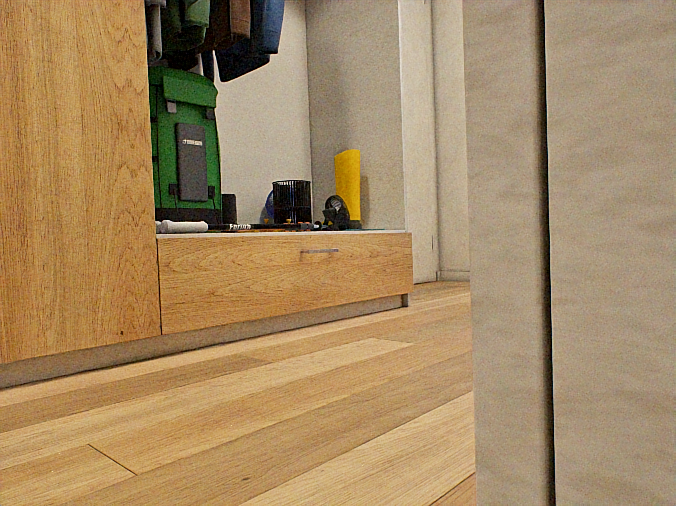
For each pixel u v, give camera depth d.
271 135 2.261
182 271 1.323
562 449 0.108
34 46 1.073
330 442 0.716
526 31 0.110
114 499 0.576
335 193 2.338
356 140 2.236
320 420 0.805
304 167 2.406
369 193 2.201
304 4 2.410
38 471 0.659
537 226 0.111
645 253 0.095
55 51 1.103
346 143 2.277
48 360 1.136
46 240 1.088
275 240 1.552
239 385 1.025
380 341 1.414
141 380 1.090
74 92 1.131
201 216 1.673
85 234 1.147
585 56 0.101
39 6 1.080
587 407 0.104
